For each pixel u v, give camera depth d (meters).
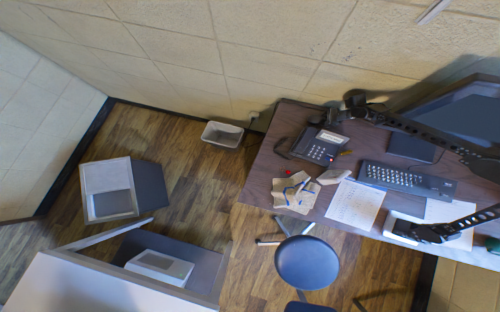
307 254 0.970
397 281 1.352
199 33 0.599
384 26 0.428
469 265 1.113
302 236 1.011
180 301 0.652
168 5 0.522
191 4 0.500
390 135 0.812
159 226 1.481
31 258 1.461
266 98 0.921
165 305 0.651
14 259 1.463
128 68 0.982
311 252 0.972
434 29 0.407
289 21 0.476
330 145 0.775
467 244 0.714
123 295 0.662
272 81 0.762
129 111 1.696
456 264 1.174
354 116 0.663
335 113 0.738
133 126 1.664
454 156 0.785
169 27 0.607
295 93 0.808
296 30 0.497
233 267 1.404
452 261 1.200
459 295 1.100
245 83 0.831
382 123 0.672
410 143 0.790
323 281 0.943
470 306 1.037
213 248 1.436
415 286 1.340
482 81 0.393
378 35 0.453
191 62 0.775
